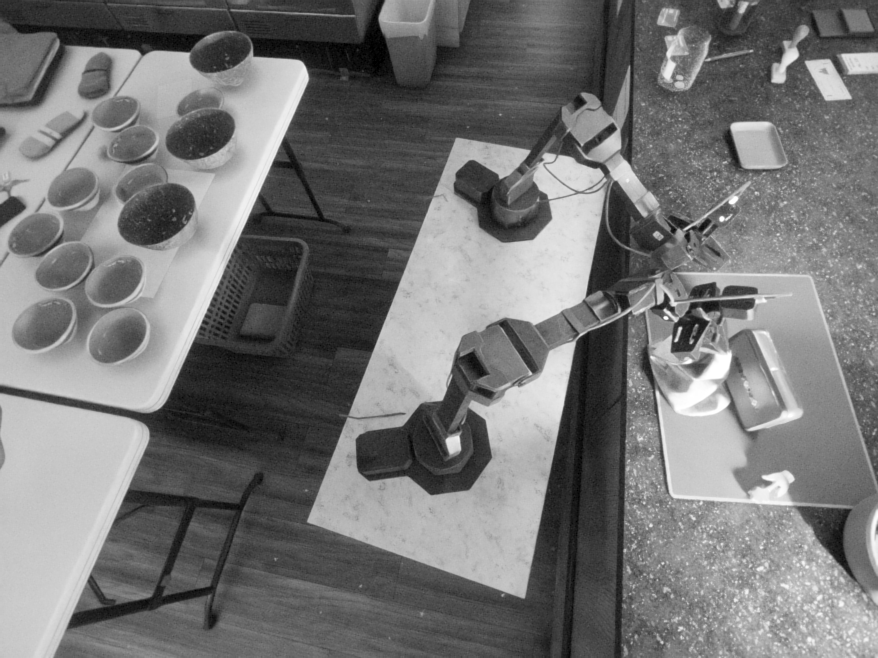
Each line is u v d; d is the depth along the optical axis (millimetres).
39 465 1004
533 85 2614
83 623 1039
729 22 1311
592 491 1219
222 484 1791
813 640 726
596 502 1161
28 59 1531
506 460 999
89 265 1148
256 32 2562
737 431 864
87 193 1312
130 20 2640
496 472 990
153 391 1059
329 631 1560
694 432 869
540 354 661
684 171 1135
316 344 2018
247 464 1817
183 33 2658
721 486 826
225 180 1322
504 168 1347
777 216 1062
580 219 1253
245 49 1466
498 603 1561
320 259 2208
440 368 1099
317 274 2173
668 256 886
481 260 1219
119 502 997
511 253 1222
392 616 1566
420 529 952
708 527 803
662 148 1171
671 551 791
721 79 1260
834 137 1148
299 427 1866
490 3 2961
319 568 1643
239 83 1491
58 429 1036
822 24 1321
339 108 2643
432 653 1514
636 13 1403
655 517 815
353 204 2337
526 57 2718
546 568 1595
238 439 1862
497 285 1184
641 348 950
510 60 2717
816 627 733
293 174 2452
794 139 1154
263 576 1645
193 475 1813
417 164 2422
